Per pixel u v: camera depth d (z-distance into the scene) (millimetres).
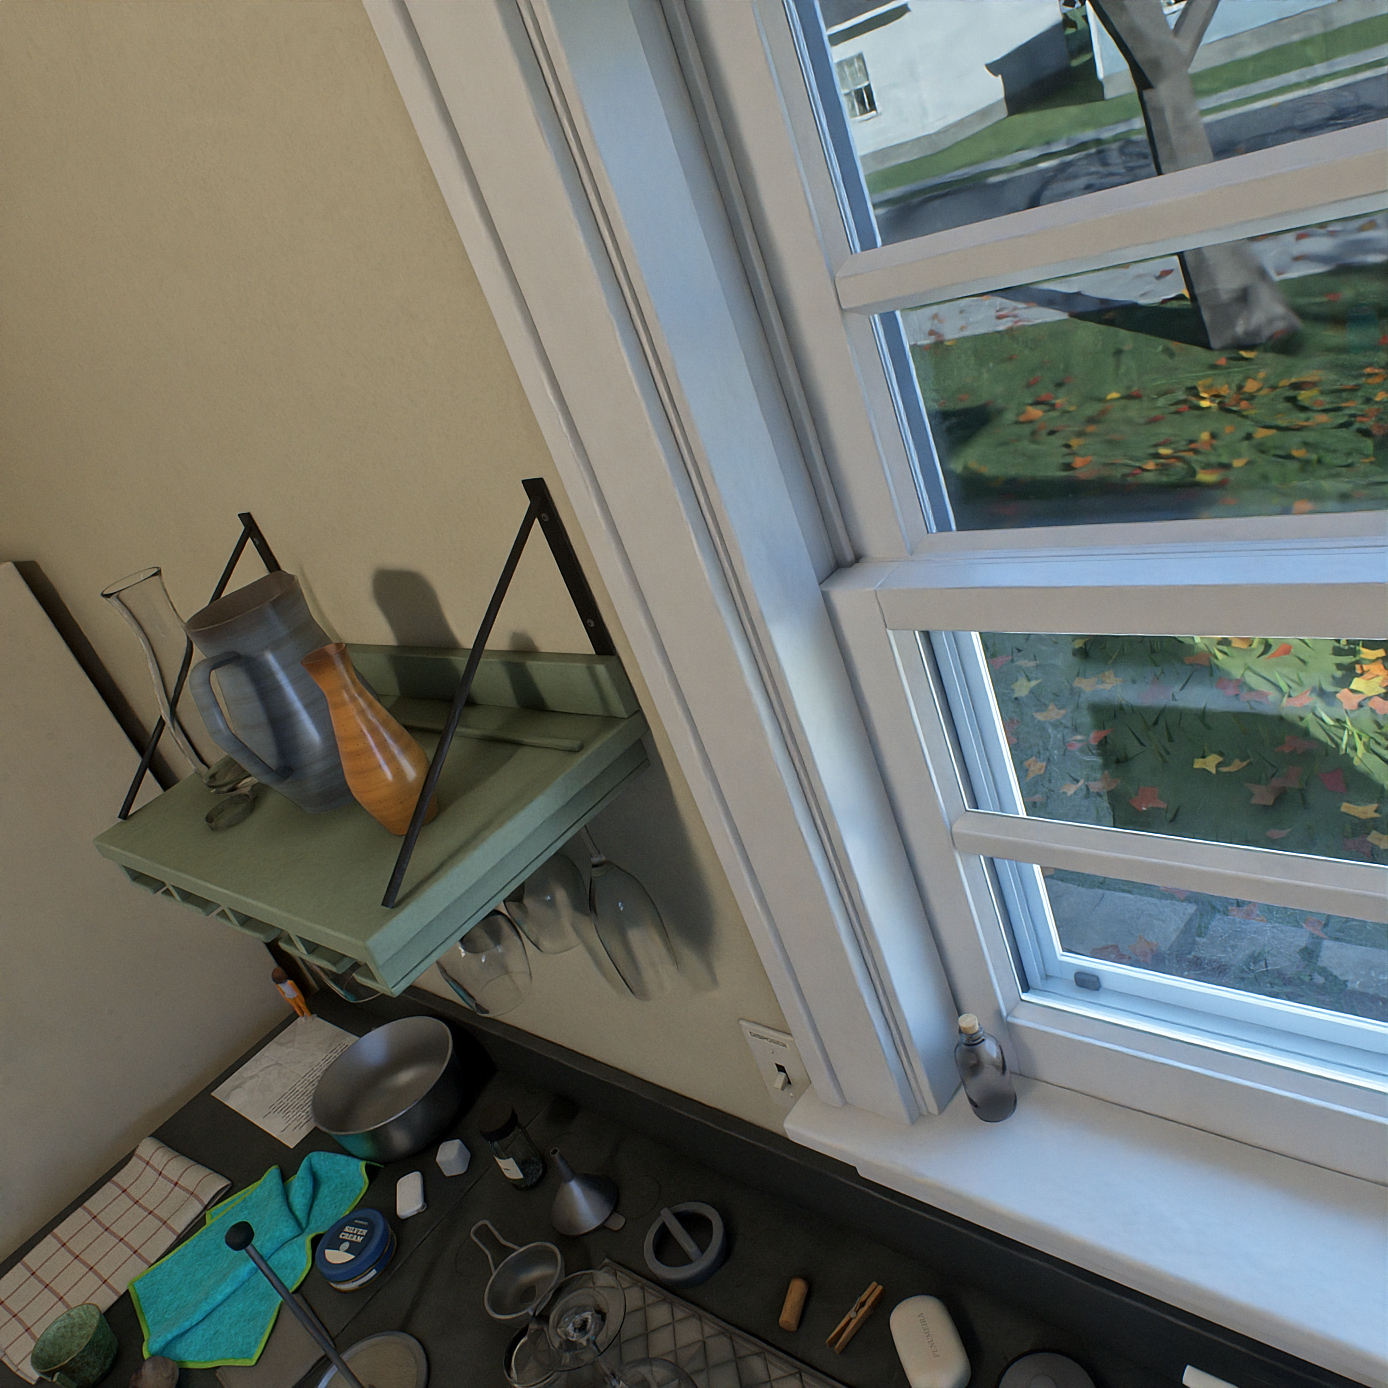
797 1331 1069
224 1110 1666
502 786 861
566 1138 1385
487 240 686
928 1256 1067
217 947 1800
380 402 889
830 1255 1126
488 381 796
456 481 885
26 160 1017
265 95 774
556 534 838
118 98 880
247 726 884
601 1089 1342
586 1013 1302
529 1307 1142
